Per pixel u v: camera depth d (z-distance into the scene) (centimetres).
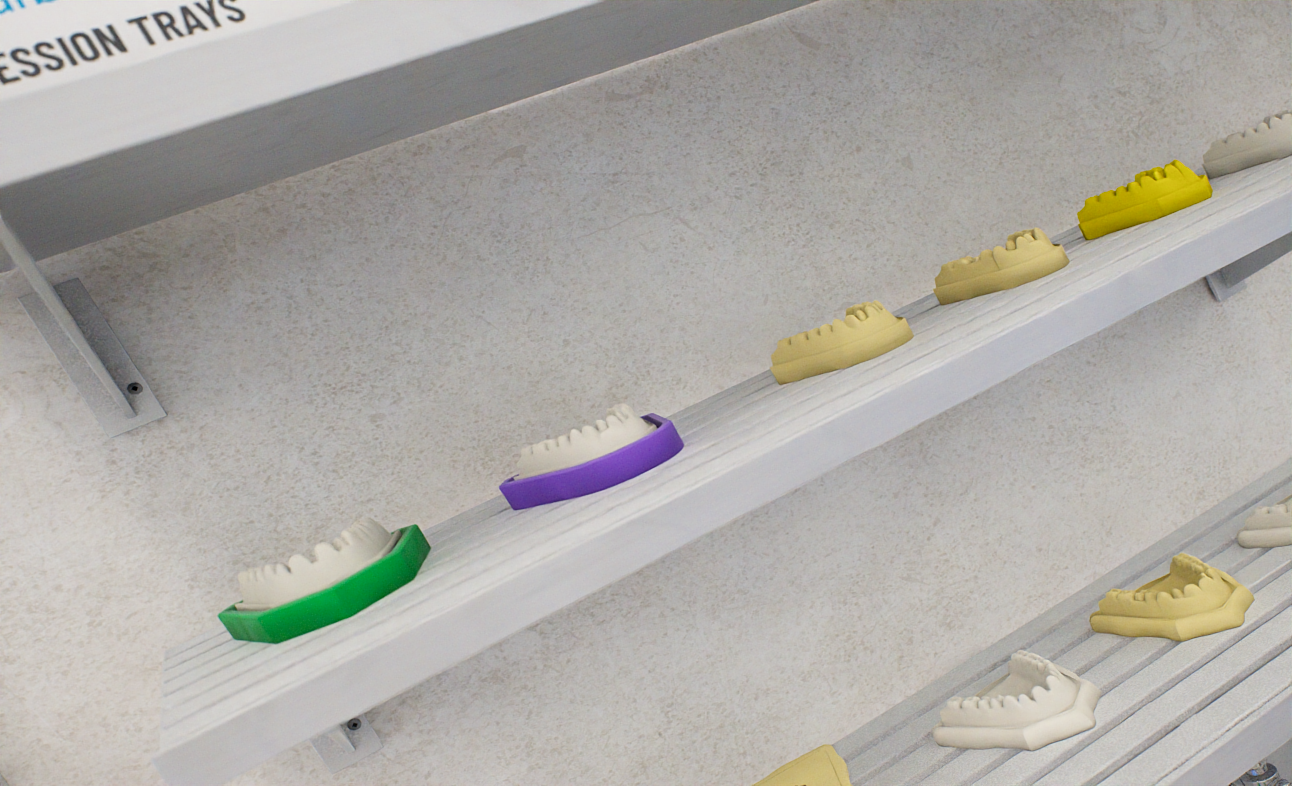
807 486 69.7
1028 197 77.2
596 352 65.4
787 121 70.9
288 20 35.9
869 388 49.1
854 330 56.6
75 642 54.9
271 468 58.6
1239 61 85.0
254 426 58.5
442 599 41.9
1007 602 74.3
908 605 71.7
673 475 47.6
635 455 50.5
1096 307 51.8
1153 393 79.9
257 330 58.8
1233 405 82.5
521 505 53.8
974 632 73.3
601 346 65.5
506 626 41.2
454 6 37.9
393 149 62.0
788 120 70.9
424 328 61.9
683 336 67.4
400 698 60.2
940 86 75.2
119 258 56.7
